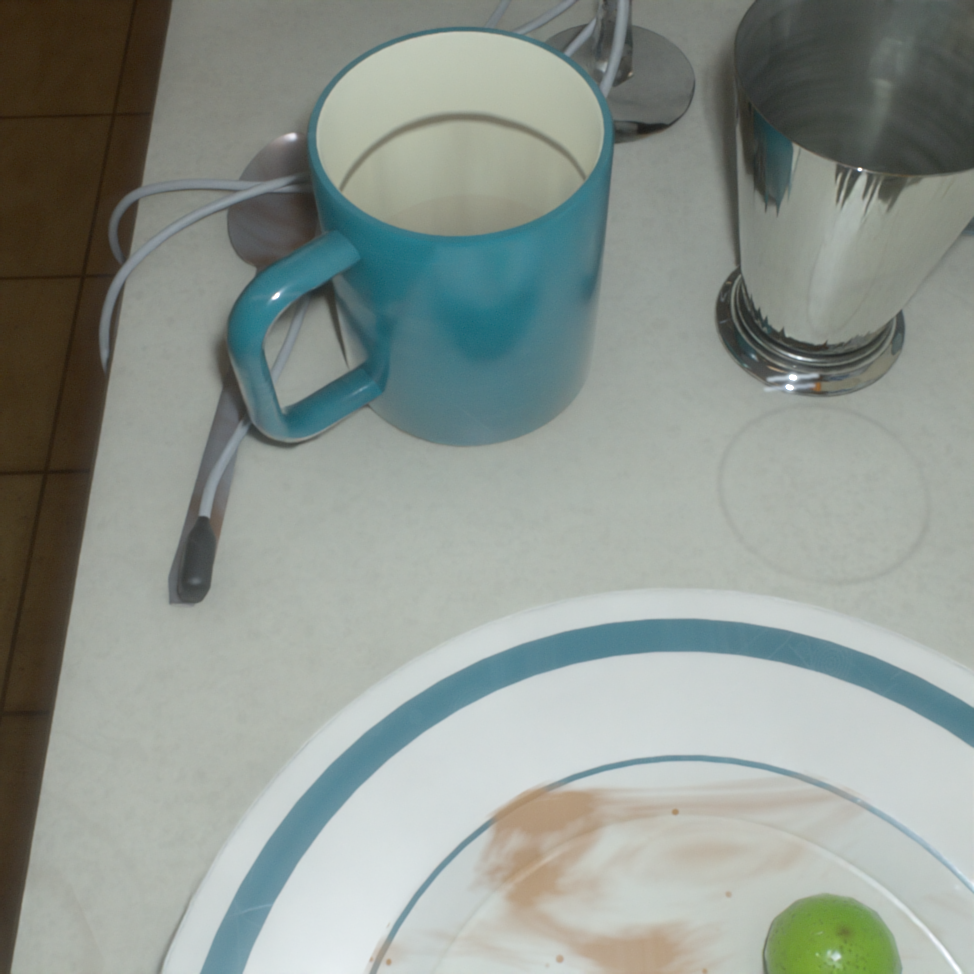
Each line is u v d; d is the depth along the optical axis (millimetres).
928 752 309
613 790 310
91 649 362
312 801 300
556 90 355
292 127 473
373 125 367
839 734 312
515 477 391
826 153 395
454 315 336
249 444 399
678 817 313
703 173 457
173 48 496
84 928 322
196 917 285
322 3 509
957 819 301
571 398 398
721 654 322
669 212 447
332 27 502
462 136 385
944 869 297
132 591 372
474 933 298
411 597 370
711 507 384
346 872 294
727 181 455
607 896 302
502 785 306
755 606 327
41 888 328
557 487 389
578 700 316
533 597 369
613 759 310
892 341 411
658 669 320
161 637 365
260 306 320
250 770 344
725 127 469
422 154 388
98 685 356
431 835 300
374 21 503
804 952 271
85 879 328
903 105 376
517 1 508
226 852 293
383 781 304
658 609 327
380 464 394
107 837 334
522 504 386
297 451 397
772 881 304
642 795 312
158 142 469
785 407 403
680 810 313
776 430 399
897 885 302
